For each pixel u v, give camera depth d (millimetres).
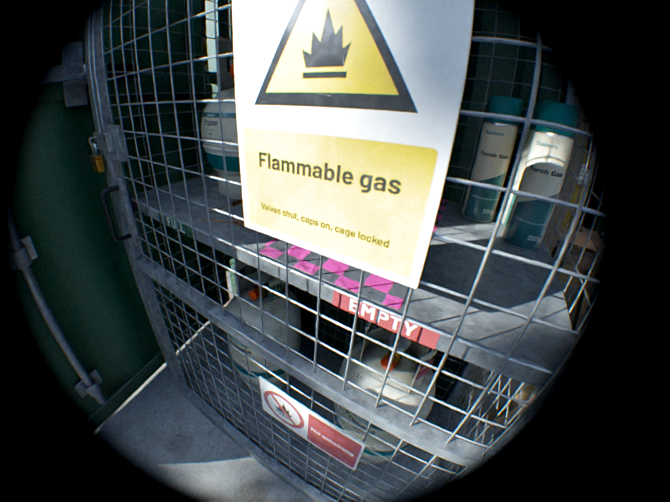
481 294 317
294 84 233
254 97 263
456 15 150
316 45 209
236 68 263
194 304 512
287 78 235
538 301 183
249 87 262
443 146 184
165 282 563
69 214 608
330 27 197
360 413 338
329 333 1113
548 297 306
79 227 638
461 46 155
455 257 398
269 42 232
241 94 271
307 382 382
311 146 246
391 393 561
